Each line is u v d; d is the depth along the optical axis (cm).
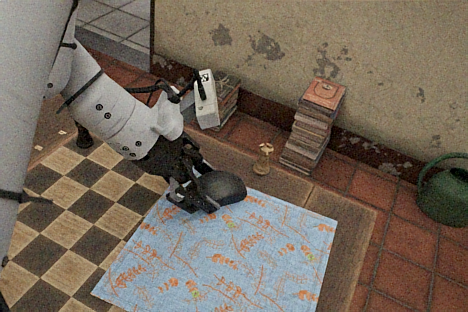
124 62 233.8
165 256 61.0
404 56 164.9
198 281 58.8
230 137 199.8
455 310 148.9
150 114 56.8
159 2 201.7
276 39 185.2
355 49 172.0
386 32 162.9
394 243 166.9
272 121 210.2
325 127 172.5
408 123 179.6
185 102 56.1
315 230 68.6
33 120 26.7
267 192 73.4
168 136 54.0
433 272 159.4
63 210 64.4
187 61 213.9
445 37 154.8
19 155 25.5
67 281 56.2
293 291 59.9
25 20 24.5
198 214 67.5
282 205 71.5
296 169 189.4
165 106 56.4
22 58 24.6
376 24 162.9
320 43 177.2
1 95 23.5
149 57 222.5
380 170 198.1
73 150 74.0
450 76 161.6
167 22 206.1
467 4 146.2
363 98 182.3
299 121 176.0
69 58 46.1
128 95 55.0
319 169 192.4
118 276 57.6
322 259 64.6
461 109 166.6
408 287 152.9
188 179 63.2
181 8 198.1
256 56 194.4
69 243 60.4
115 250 60.6
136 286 57.0
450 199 170.6
